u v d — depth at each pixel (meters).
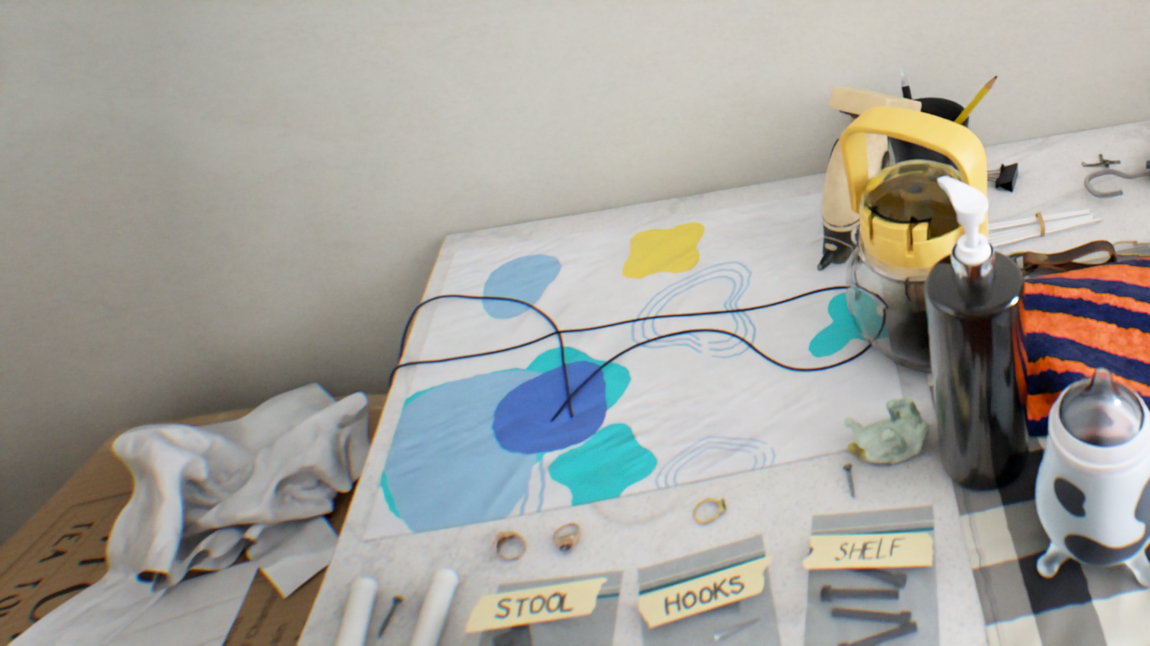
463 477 0.736
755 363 0.821
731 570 0.649
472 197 0.986
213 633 0.789
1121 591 0.632
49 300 0.948
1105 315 0.787
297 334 1.021
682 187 1.028
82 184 0.899
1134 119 1.100
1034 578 0.644
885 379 0.798
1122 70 1.066
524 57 0.927
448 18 0.895
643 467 0.737
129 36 0.844
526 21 0.911
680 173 1.019
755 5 0.947
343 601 0.652
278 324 1.011
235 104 0.892
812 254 0.935
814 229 0.967
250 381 1.038
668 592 0.637
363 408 0.923
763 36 0.964
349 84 0.905
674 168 1.015
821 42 0.979
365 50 0.893
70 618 0.809
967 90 1.040
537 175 0.988
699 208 1.010
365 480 0.738
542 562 0.673
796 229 0.969
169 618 0.805
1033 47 1.030
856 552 0.654
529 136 0.966
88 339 0.976
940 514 0.690
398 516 0.708
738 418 0.773
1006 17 1.007
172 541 0.800
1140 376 0.742
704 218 0.993
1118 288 0.809
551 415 0.785
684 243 0.961
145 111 0.878
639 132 0.988
